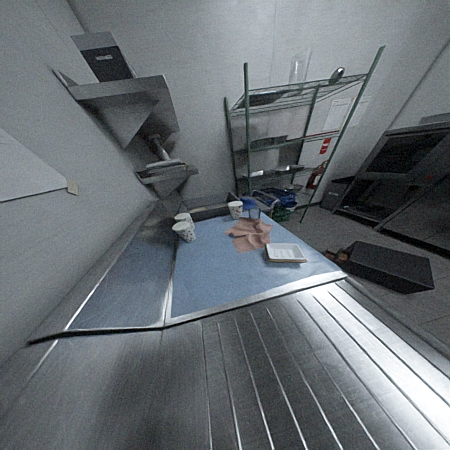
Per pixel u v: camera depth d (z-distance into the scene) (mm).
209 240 586
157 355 254
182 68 810
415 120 1251
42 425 110
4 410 98
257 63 862
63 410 123
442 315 752
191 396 208
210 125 1061
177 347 266
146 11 650
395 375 197
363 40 887
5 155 184
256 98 823
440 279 919
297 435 168
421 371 196
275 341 252
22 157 203
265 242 498
